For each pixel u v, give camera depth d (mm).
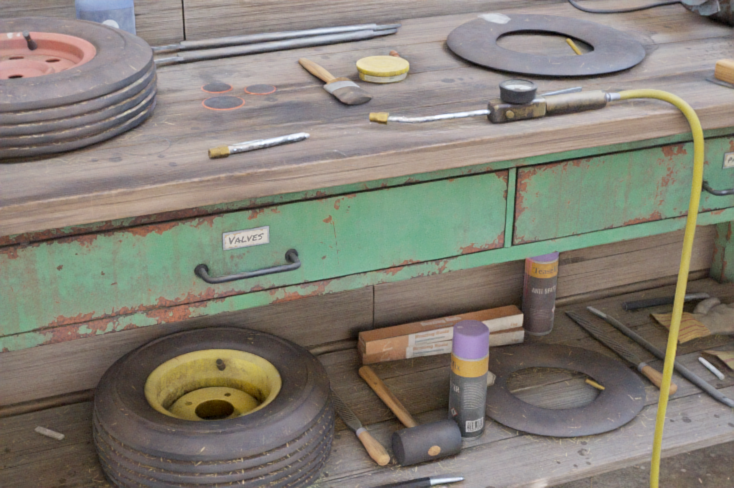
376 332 2439
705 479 2453
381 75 1930
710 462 2504
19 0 2015
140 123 1778
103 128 1676
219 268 1705
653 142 1902
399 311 2560
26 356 2283
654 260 2767
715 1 2159
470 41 2075
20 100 1604
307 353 2199
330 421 2084
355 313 2521
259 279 1737
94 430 2055
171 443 1943
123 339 2344
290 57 2068
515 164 1822
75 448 2186
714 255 2768
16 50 1859
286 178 1645
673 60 2065
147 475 1957
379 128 1767
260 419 1980
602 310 2654
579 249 2673
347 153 1680
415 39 2165
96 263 1633
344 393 2352
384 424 2261
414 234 1804
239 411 2117
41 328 1642
